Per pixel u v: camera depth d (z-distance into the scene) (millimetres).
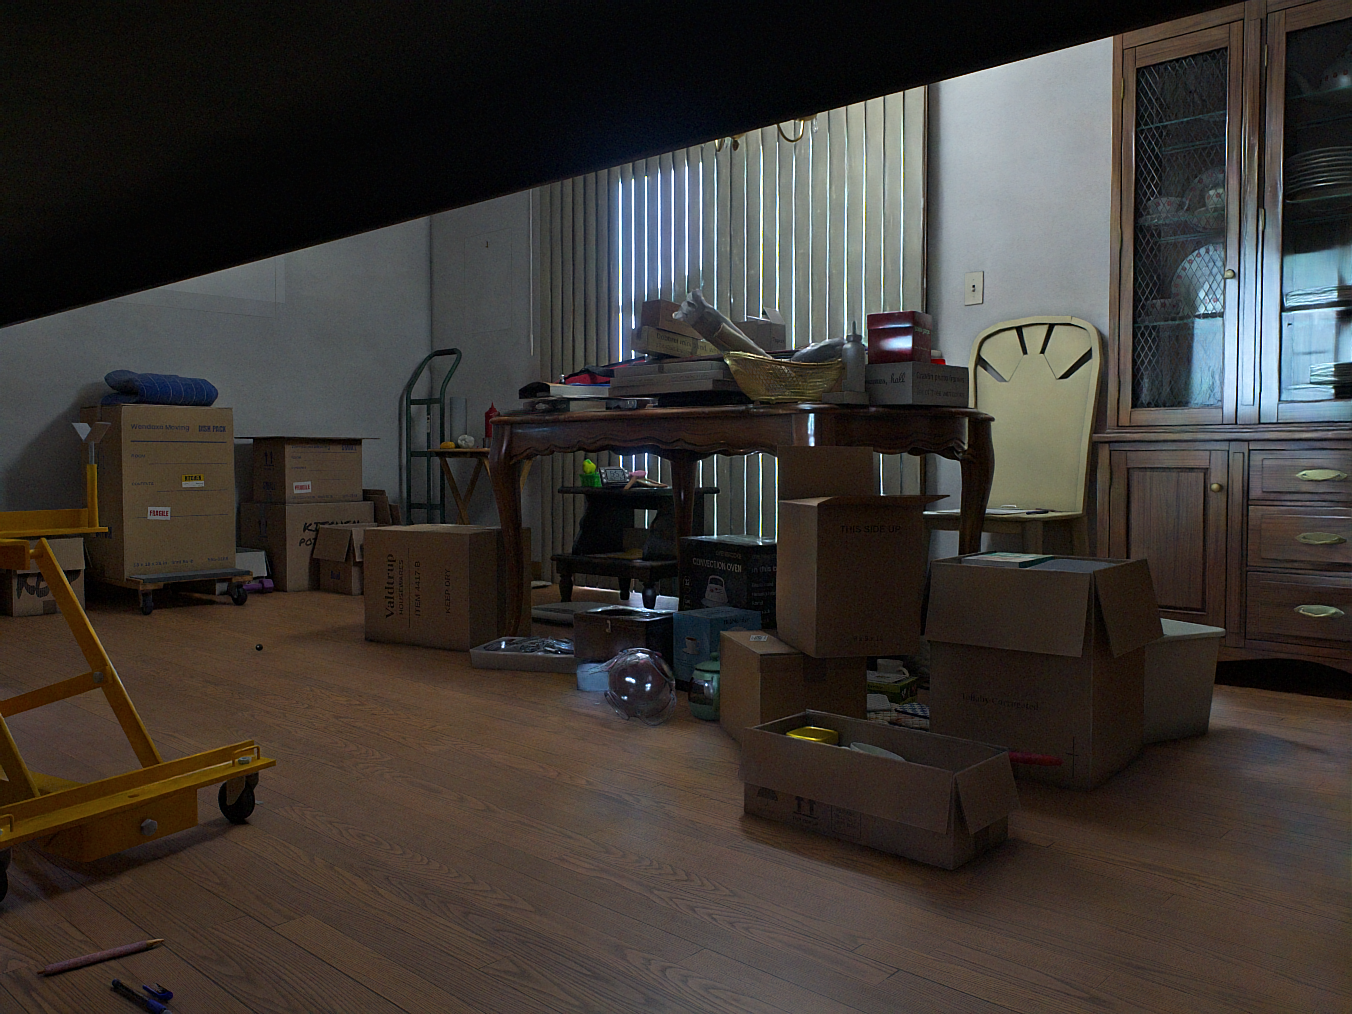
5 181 316
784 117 183
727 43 190
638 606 4486
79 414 4738
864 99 173
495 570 3530
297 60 221
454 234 5898
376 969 1293
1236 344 2914
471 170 241
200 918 1437
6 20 200
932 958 1321
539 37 209
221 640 3645
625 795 1964
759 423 2717
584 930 1401
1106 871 1600
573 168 218
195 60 221
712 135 193
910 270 3888
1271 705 2677
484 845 1709
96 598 4746
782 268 4277
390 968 1296
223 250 323
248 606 4488
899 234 3911
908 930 1400
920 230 3854
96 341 4781
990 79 3772
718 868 1613
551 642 3115
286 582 4960
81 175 310
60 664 3217
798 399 2785
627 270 4855
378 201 266
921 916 1443
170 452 4408
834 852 1678
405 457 5971
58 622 4047
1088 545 3511
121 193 331
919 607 2156
